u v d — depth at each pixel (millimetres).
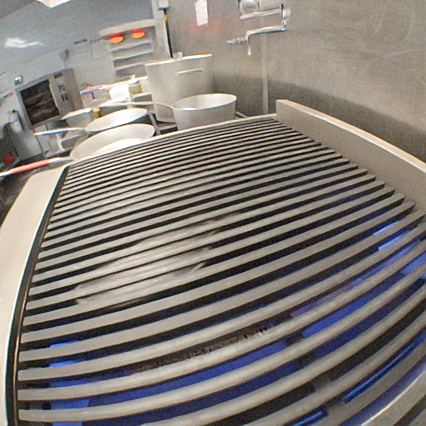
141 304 217
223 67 1099
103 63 3068
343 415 109
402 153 291
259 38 715
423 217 252
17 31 2154
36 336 172
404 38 271
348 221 253
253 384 195
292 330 167
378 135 434
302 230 264
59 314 192
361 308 170
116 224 293
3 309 192
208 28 1089
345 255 217
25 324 182
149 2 2534
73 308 198
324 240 236
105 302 203
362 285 187
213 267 226
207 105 780
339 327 162
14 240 286
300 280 203
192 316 187
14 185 2955
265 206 306
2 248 274
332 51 458
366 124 455
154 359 166
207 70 803
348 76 448
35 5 2021
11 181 3118
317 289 193
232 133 500
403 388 113
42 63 2675
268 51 701
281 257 246
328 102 546
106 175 410
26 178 3075
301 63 580
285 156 394
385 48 323
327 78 514
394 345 138
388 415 97
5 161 3006
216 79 1247
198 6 1078
